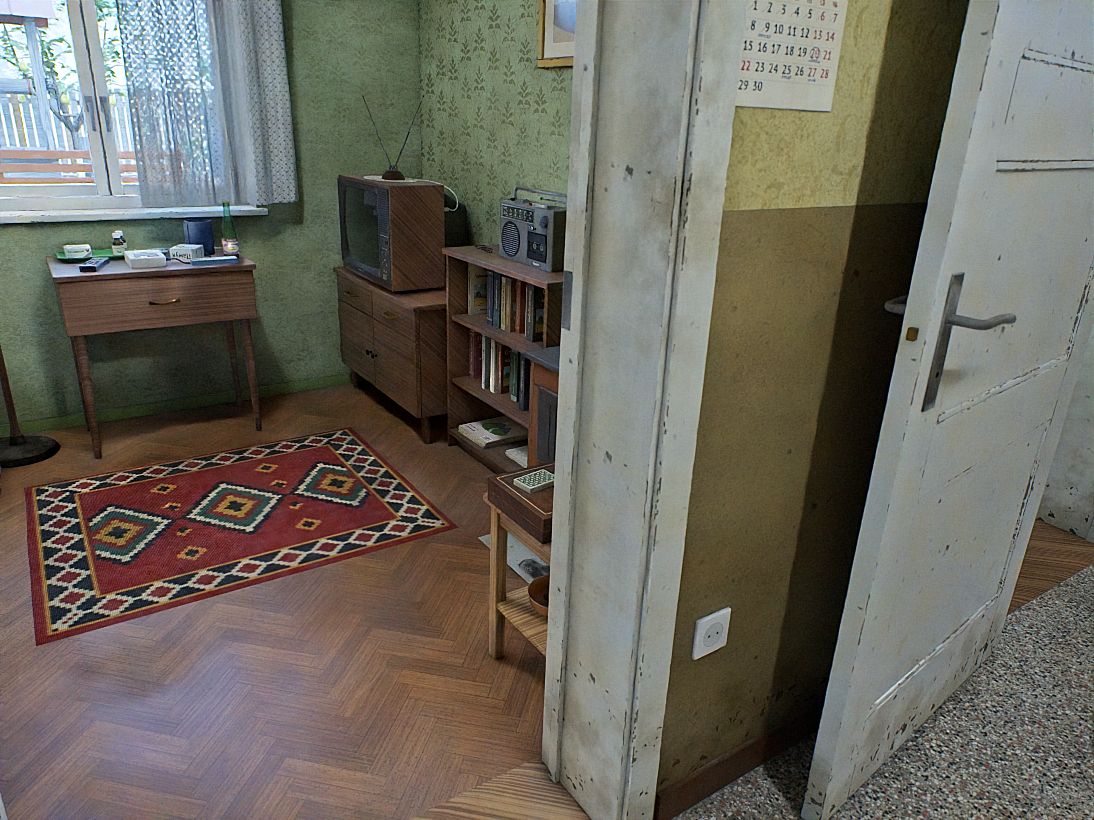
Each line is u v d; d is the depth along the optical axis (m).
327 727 1.724
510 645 2.016
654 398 1.146
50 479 2.798
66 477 2.817
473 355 3.081
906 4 1.180
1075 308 1.643
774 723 1.671
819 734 1.457
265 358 3.637
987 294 1.284
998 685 1.942
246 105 3.126
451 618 2.115
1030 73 1.123
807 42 1.086
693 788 1.541
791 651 1.613
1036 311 1.478
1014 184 1.222
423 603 2.175
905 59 1.219
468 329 3.083
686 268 1.077
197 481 2.816
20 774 1.572
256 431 3.284
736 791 1.601
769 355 1.263
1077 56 1.239
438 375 3.128
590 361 1.264
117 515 2.562
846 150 1.209
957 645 1.790
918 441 1.255
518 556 2.424
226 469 2.918
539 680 1.895
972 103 1.043
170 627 2.032
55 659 1.899
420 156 3.749
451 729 1.732
